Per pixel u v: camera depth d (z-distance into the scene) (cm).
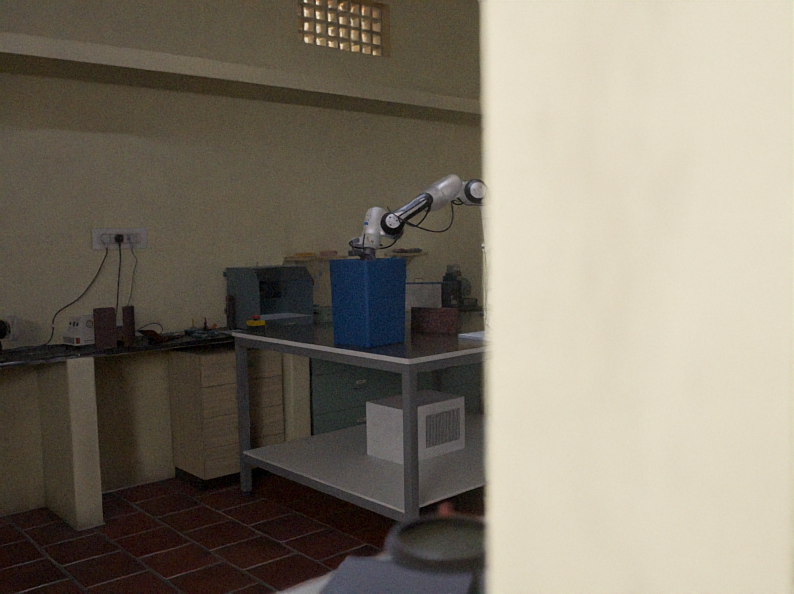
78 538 337.2
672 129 45.5
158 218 412.2
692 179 44.8
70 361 341.4
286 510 370.5
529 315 54.4
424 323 375.5
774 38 40.7
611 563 50.7
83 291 387.0
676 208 45.6
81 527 347.3
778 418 42.0
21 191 364.3
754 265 42.4
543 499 54.6
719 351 44.3
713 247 44.1
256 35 446.7
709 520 45.3
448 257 563.3
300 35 478.4
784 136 40.7
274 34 454.9
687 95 44.6
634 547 49.3
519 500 56.2
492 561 58.6
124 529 347.4
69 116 377.7
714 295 44.3
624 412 49.2
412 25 528.5
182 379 407.0
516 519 56.5
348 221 499.5
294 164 469.2
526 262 54.3
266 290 459.9
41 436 375.6
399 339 335.4
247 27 442.4
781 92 40.6
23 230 365.9
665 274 46.5
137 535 340.1
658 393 47.3
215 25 428.7
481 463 362.6
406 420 297.8
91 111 384.9
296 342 347.1
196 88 409.9
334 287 334.1
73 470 344.7
